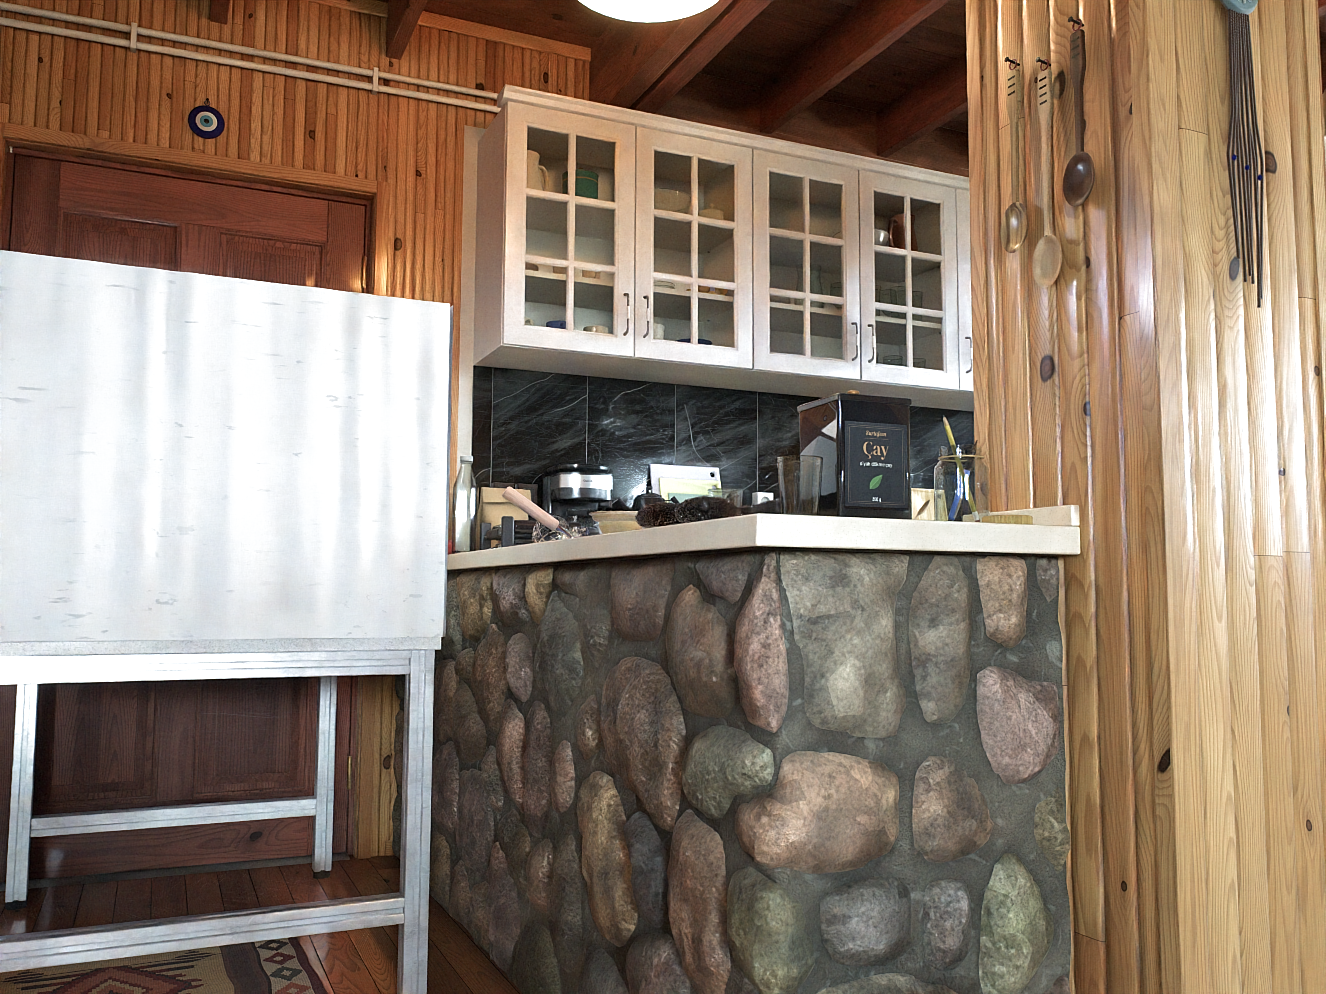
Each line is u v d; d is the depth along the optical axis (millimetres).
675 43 3298
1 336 1870
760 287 3701
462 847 2585
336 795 3394
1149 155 1460
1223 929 1407
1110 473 1504
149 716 3212
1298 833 1480
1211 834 1412
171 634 1947
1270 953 1441
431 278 3594
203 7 3366
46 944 1845
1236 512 1477
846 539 1381
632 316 3497
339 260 3525
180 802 3214
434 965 2388
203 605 1976
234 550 1998
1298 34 1609
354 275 3541
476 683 2534
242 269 3404
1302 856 1478
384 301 2157
